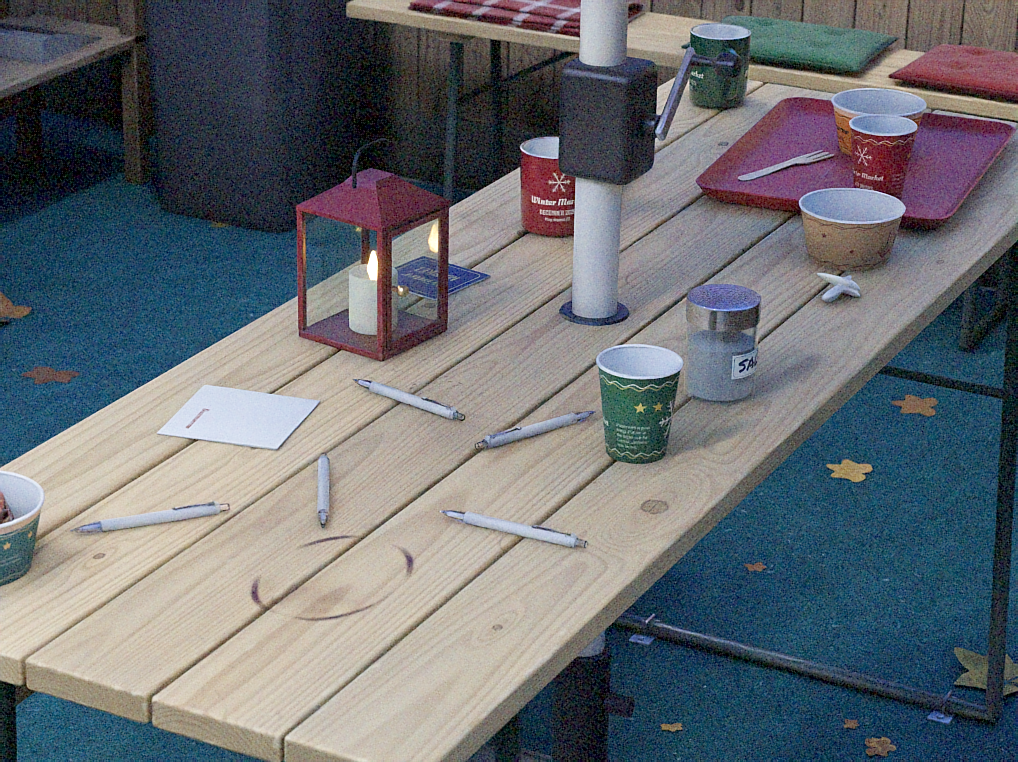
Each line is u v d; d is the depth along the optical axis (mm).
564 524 2297
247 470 2389
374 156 5590
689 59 2672
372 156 5592
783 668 3615
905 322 2759
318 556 2231
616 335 2710
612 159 2653
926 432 4380
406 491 2353
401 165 5565
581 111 2652
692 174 3204
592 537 2274
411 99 5496
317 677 2039
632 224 3030
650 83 2655
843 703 3539
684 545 2298
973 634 3727
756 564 3915
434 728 1970
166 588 2172
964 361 4672
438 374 2612
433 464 2408
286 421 2486
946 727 3485
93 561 2216
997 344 4750
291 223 5236
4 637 2090
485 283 2844
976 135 3351
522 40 4910
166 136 5261
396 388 2572
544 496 2350
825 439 4346
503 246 2961
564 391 2572
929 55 4680
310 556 2231
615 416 2401
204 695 2011
